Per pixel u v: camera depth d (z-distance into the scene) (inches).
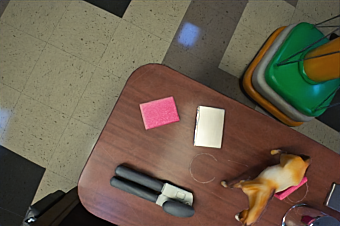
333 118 53.62
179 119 20.25
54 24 46.32
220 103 20.78
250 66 48.20
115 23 47.93
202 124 20.02
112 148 19.43
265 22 52.23
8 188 43.93
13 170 44.21
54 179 45.25
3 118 44.33
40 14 45.99
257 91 46.59
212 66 50.23
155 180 18.84
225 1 51.19
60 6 46.59
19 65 45.12
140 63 48.27
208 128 20.08
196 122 20.13
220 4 51.01
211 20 50.59
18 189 44.19
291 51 41.78
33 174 44.73
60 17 46.52
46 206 19.53
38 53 45.72
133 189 18.23
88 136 46.41
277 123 21.39
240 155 20.83
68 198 23.80
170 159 20.01
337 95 54.03
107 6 47.85
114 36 47.81
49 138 45.44
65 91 46.17
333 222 17.78
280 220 21.10
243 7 51.68
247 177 20.83
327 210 21.80
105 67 47.34
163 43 49.05
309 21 53.84
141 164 19.69
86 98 46.64
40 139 45.20
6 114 44.45
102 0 47.76
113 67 47.54
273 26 52.45
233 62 50.87
